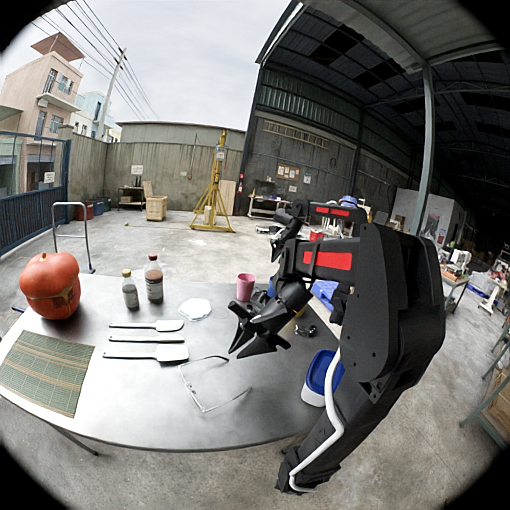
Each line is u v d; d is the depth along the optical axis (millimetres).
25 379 150
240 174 6310
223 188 6417
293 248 326
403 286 104
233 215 6823
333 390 331
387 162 7869
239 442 255
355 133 6908
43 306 312
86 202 3916
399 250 113
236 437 266
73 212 3584
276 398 376
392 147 7677
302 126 6292
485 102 1736
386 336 92
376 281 112
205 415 305
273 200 6516
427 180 761
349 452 121
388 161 7779
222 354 493
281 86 5519
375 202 8522
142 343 453
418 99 4288
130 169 5301
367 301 118
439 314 106
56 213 2771
